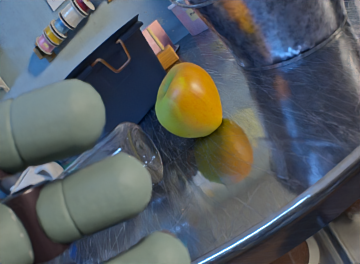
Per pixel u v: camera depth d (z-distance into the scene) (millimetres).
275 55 241
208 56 443
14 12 756
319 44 217
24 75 876
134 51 399
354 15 214
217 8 231
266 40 232
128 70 395
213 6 232
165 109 218
